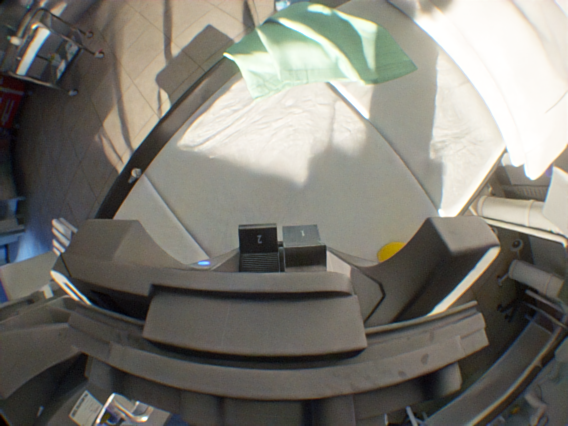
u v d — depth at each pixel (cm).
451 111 34.5
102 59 111.0
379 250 38.0
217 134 37.6
